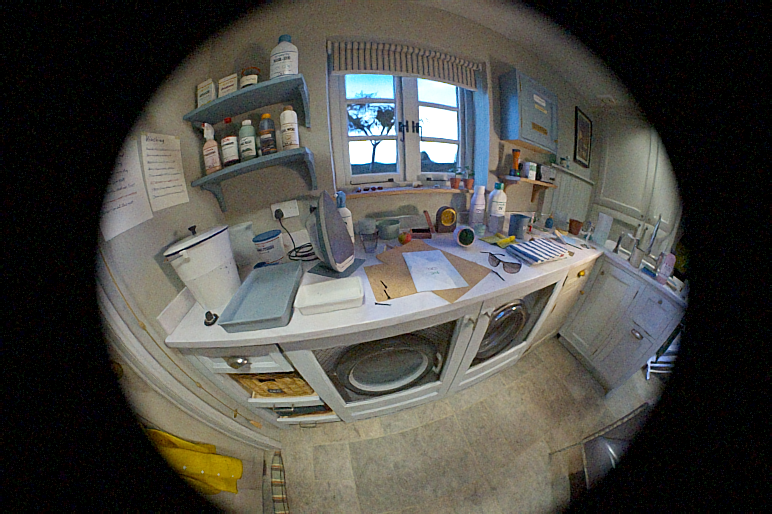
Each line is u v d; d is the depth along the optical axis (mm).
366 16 369
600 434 257
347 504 417
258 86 361
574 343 975
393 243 830
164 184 297
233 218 740
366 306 457
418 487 506
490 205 973
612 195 1021
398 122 890
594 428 455
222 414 394
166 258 312
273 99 492
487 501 368
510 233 877
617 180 904
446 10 367
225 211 691
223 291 446
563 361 988
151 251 270
